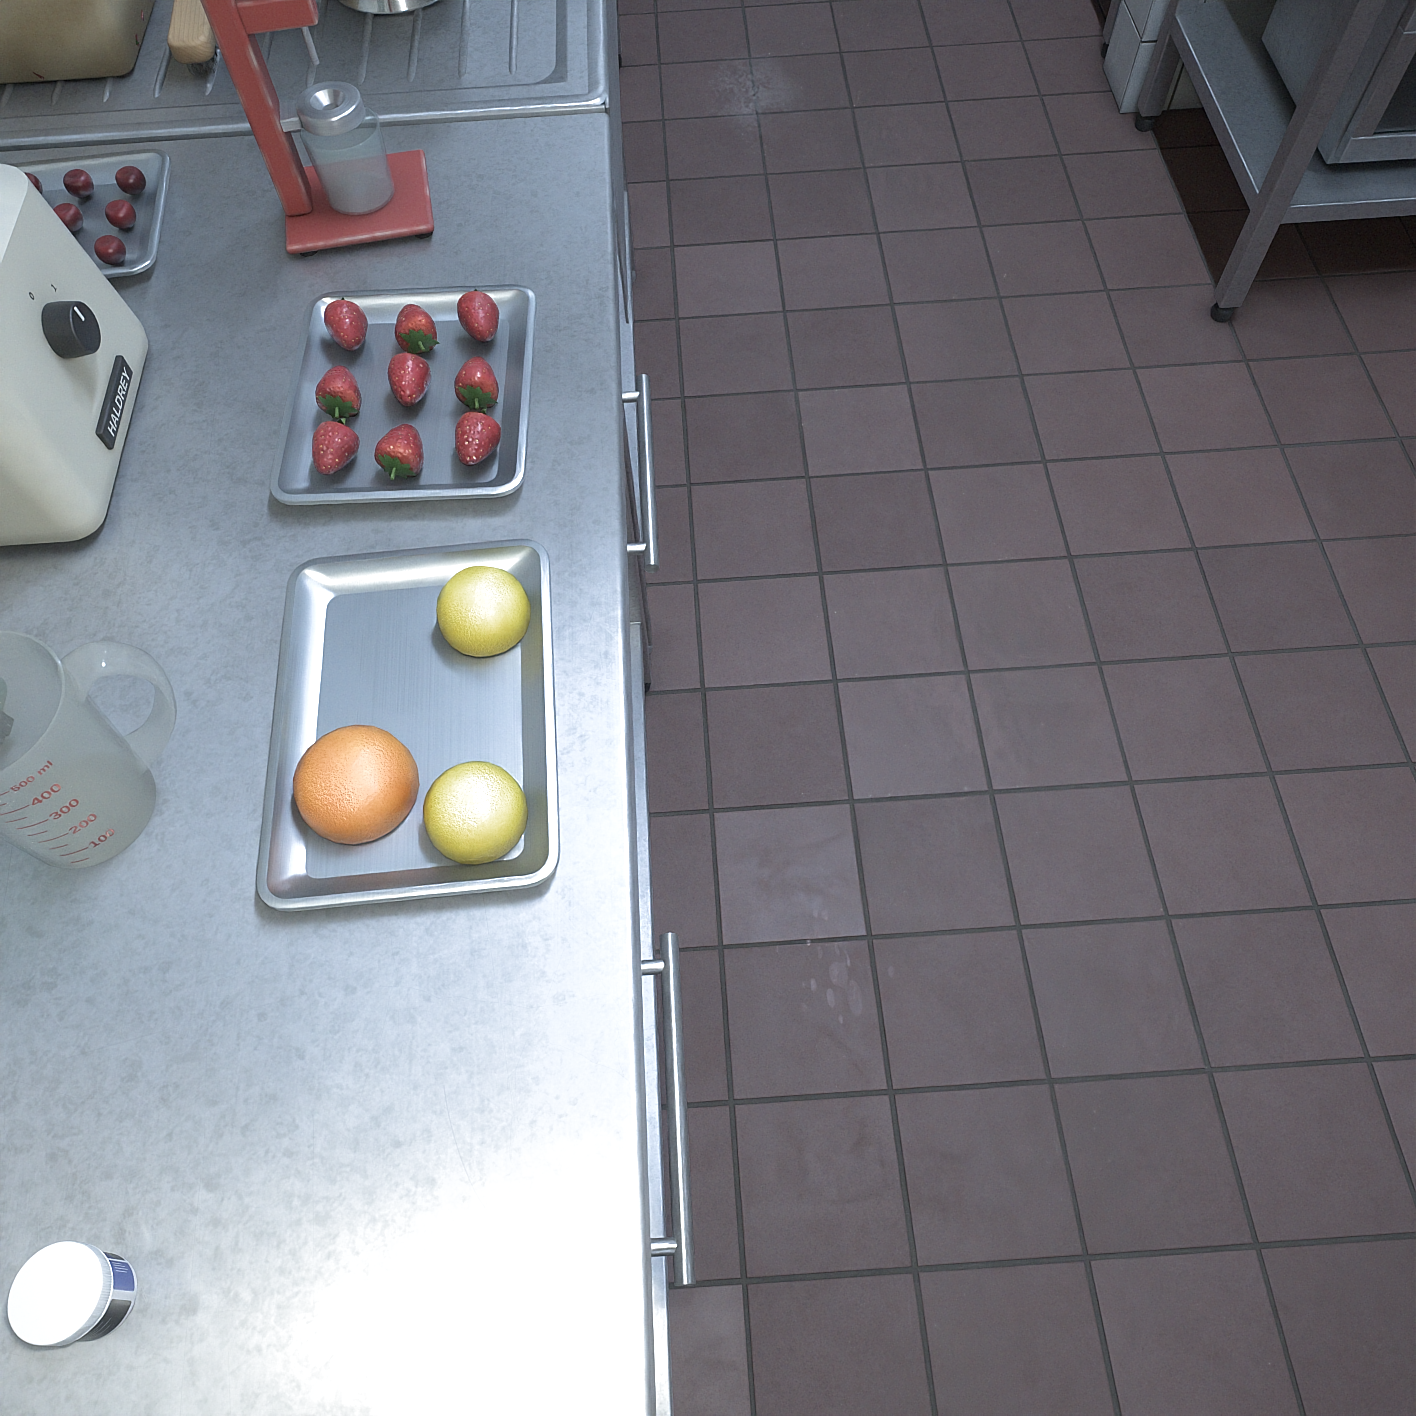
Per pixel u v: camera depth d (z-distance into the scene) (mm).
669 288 2171
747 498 1913
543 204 917
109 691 702
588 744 674
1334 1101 1415
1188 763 1648
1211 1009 1475
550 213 911
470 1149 564
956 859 1586
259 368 836
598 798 656
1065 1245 1345
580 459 783
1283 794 1620
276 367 836
